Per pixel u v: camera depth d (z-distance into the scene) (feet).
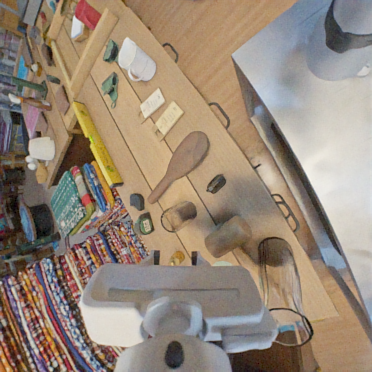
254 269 1.115
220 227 1.171
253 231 1.188
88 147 3.445
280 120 1.290
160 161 1.522
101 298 0.428
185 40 3.936
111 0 1.712
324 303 0.989
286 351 1.950
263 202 1.123
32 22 2.914
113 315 0.375
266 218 1.127
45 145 2.948
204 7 3.532
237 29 3.279
